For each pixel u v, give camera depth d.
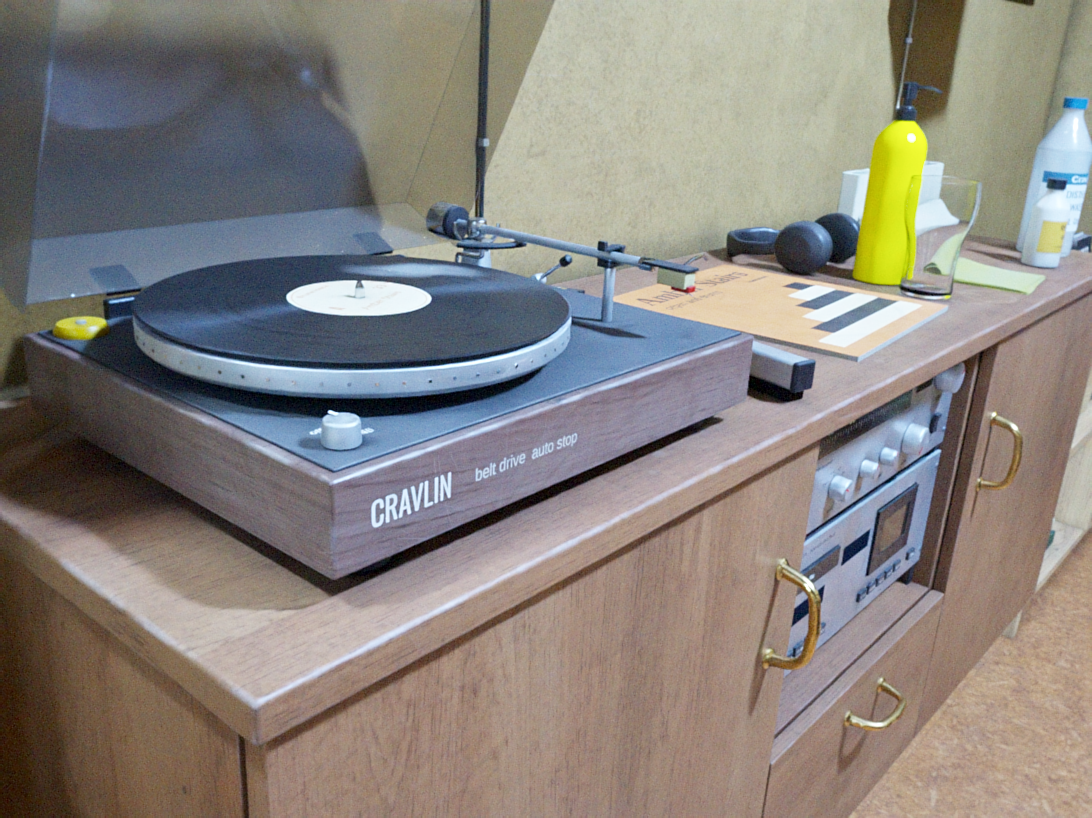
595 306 0.876
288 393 0.585
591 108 1.287
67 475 0.681
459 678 0.596
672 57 1.389
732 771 0.971
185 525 0.622
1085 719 1.818
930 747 1.720
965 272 1.484
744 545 0.854
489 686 0.622
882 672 1.275
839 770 1.244
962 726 1.780
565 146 1.268
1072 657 2.008
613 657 0.732
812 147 1.772
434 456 0.565
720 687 0.895
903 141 1.331
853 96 1.842
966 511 1.381
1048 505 1.803
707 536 0.796
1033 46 2.531
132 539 0.602
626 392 0.698
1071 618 2.151
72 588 0.570
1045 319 1.434
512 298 0.737
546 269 1.303
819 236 1.398
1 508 0.630
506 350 0.626
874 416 1.125
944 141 2.241
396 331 0.639
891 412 1.164
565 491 0.699
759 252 1.456
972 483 1.366
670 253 1.515
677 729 0.849
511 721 0.651
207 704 0.492
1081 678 1.940
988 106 2.397
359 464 0.534
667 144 1.435
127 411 0.640
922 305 1.267
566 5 1.201
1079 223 2.796
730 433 0.822
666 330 0.813
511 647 0.629
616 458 0.759
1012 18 2.364
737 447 0.794
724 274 1.381
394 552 0.561
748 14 1.506
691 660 0.834
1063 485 2.425
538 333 0.652
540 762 0.692
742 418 0.857
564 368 0.704
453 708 0.599
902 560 1.354
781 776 1.084
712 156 1.533
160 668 0.518
